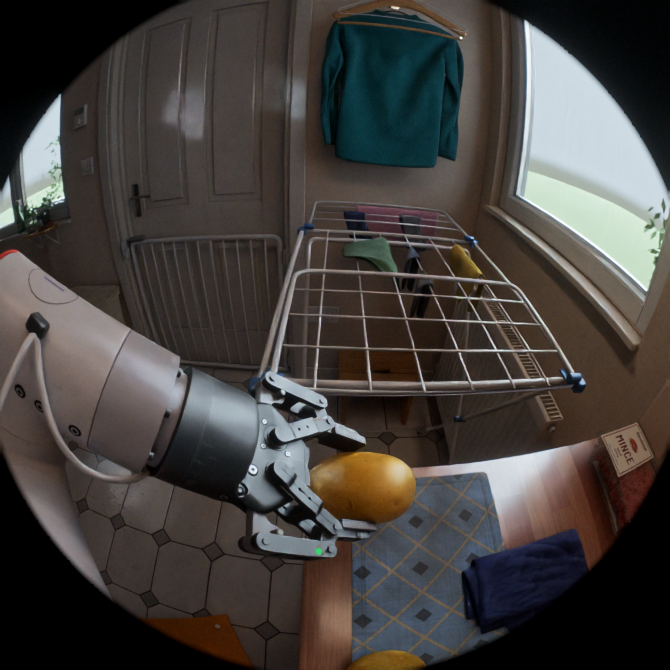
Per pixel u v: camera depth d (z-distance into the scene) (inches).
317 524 7.28
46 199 40.38
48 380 4.11
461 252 33.78
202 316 64.64
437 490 13.01
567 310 25.83
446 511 12.05
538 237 32.43
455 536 10.93
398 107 36.51
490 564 9.04
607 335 19.64
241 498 6.49
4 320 3.52
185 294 61.29
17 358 3.34
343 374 57.10
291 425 8.65
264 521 6.56
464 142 41.06
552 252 28.61
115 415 4.87
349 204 47.91
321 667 5.94
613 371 18.46
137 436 5.09
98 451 4.97
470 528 11.16
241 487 6.63
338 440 10.34
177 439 5.59
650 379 13.80
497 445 32.45
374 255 30.49
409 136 38.66
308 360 65.77
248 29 32.63
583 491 11.55
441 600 8.37
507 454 29.74
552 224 29.66
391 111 36.82
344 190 46.63
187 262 54.12
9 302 3.66
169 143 43.85
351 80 34.11
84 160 39.70
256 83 39.22
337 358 65.35
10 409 3.71
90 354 4.81
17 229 47.05
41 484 4.01
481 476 13.44
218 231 53.72
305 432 8.83
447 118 36.51
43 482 4.13
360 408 62.84
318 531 7.41
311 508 7.16
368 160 40.88
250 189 49.73
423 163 40.38
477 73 33.79
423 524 11.60
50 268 52.55
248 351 69.13
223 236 51.37
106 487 41.15
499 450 31.71
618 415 16.95
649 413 13.09
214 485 6.08
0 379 3.52
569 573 7.34
